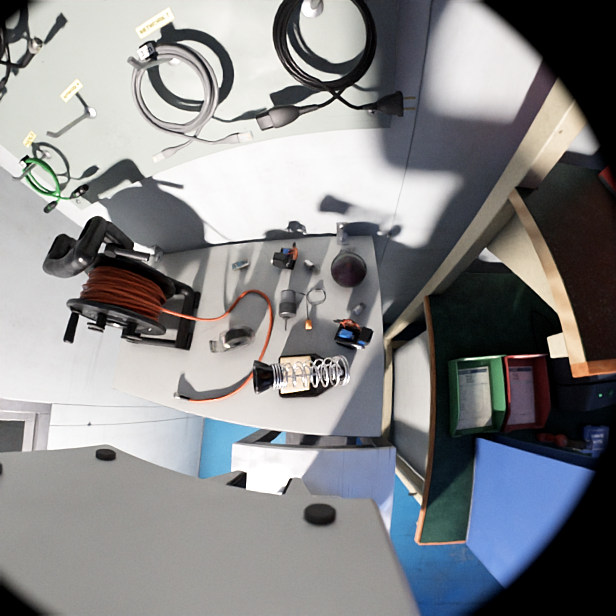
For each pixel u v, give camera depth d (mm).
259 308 510
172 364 529
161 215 521
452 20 90
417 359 690
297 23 134
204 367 500
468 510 273
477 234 271
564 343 111
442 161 267
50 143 268
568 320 108
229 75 200
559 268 118
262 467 378
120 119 252
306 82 167
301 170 364
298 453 370
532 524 123
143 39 147
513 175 163
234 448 409
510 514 169
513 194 168
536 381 306
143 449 777
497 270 494
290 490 75
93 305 329
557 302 122
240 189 428
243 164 366
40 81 161
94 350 627
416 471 519
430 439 383
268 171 377
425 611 420
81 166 334
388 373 950
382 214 429
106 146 299
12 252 370
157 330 471
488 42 92
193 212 507
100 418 612
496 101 144
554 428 248
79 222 544
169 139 299
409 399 721
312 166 352
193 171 387
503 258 241
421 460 507
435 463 352
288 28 140
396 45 132
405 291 754
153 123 219
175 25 136
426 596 464
